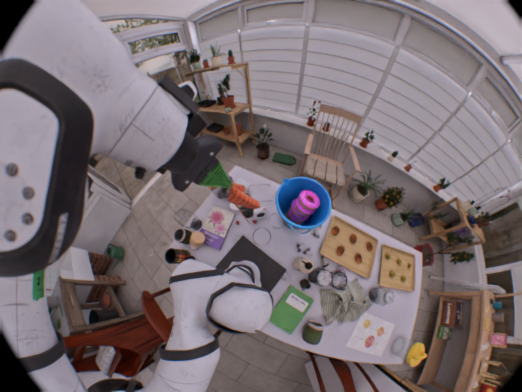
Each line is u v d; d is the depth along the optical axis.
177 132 0.090
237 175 0.844
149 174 1.802
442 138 0.633
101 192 0.897
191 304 0.152
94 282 0.428
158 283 0.916
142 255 1.055
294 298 0.450
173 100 0.081
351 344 0.297
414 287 0.379
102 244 0.917
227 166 1.859
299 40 0.766
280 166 1.861
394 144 1.110
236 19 0.722
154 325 0.234
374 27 0.387
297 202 0.526
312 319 0.397
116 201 1.148
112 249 0.863
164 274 0.985
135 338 0.350
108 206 0.985
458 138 0.478
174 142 0.091
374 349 0.251
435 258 0.938
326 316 0.386
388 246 0.545
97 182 0.846
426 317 0.528
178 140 0.094
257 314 0.161
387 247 0.552
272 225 0.656
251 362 0.577
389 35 0.371
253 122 1.810
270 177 1.741
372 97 0.898
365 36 0.477
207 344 0.115
